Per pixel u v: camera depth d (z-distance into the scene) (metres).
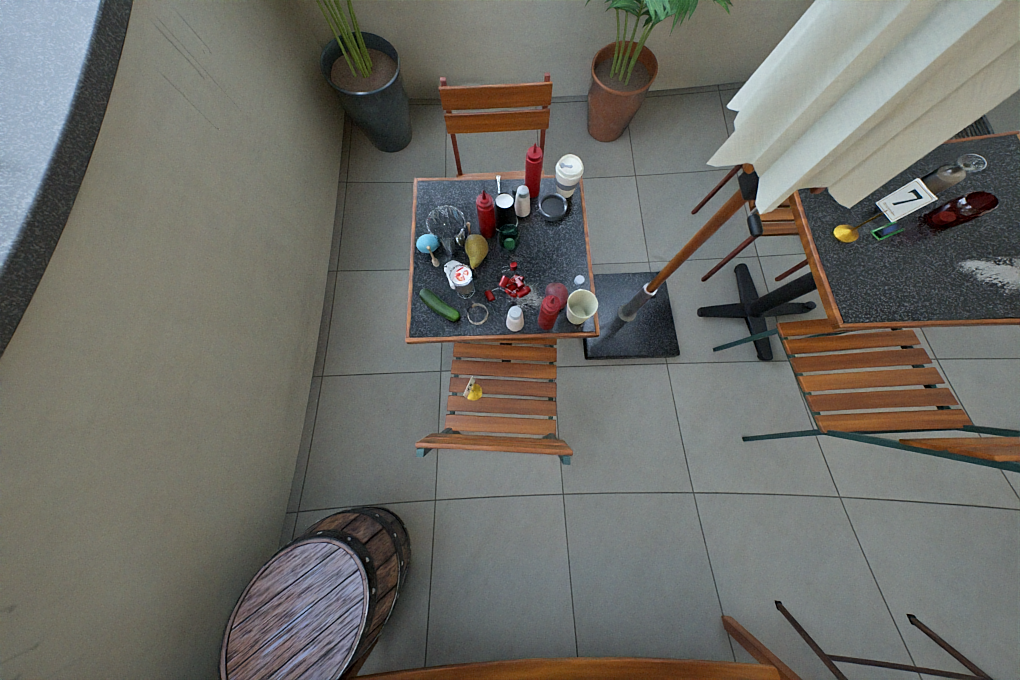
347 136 2.257
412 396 1.751
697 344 1.843
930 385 1.349
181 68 1.232
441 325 1.083
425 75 2.224
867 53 0.568
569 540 1.560
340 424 1.709
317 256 1.873
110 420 0.974
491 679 1.205
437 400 1.745
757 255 2.006
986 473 1.679
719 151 0.771
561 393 1.758
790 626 1.494
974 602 1.543
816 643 1.483
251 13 1.580
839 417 1.293
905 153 0.659
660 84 2.350
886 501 1.634
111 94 1.036
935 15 0.528
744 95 0.788
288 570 1.149
